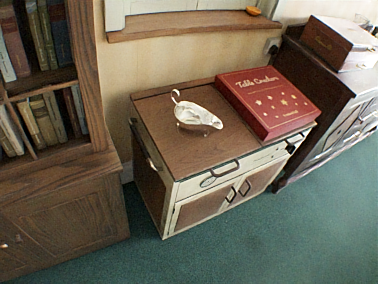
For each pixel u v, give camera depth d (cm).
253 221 146.5
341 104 99.8
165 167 77.9
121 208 94.7
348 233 148.8
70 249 103.8
